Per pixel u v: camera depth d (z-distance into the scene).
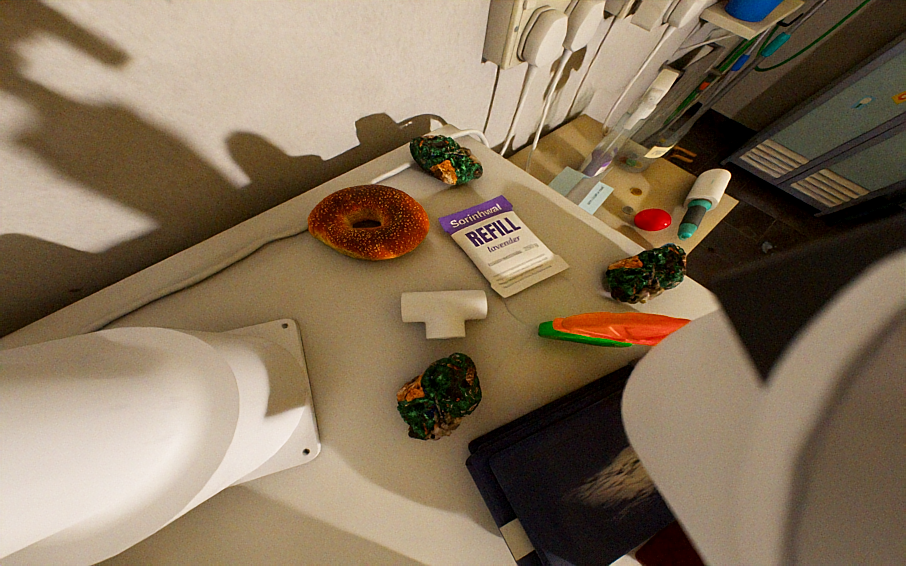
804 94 1.567
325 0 0.189
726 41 1.041
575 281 0.257
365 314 0.227
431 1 0.234
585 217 0.288
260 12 0.173
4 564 0.104
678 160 1.770
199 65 0.174
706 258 1.480
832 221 1.636
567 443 0.164
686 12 0.354
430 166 0.267
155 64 0.162
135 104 0.170
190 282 0.219
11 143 0.151
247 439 0.136
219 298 0.222
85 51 0.143
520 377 0.218
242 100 0.204
